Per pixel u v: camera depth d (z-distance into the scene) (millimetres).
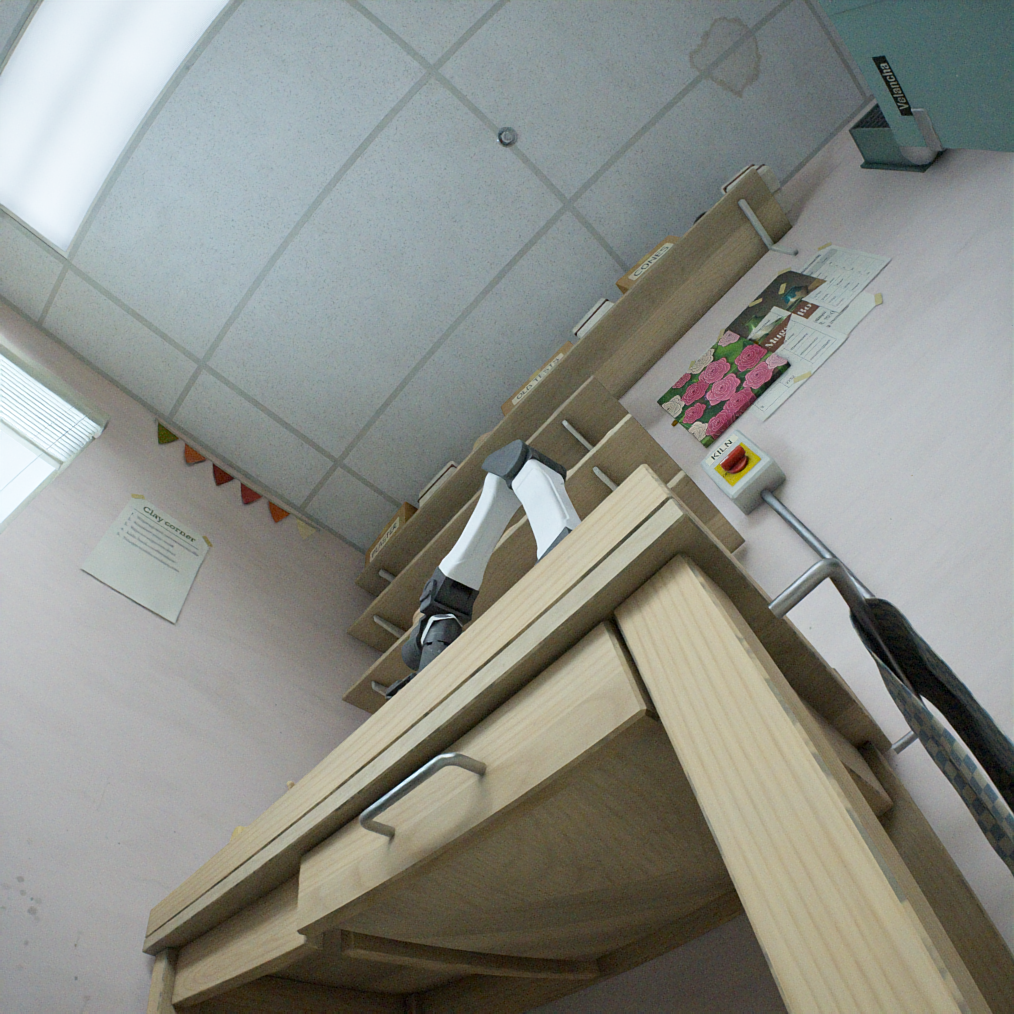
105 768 897
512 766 389
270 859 539
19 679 862
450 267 1733
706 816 265
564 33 1380
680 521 377
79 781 835
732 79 1503
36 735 822
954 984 138
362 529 2192
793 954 190
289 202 1531
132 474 1513
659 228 1761
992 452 755
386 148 1500
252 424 1888
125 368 1684
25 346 1434
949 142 717
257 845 579
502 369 1949
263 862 546
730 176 1687
